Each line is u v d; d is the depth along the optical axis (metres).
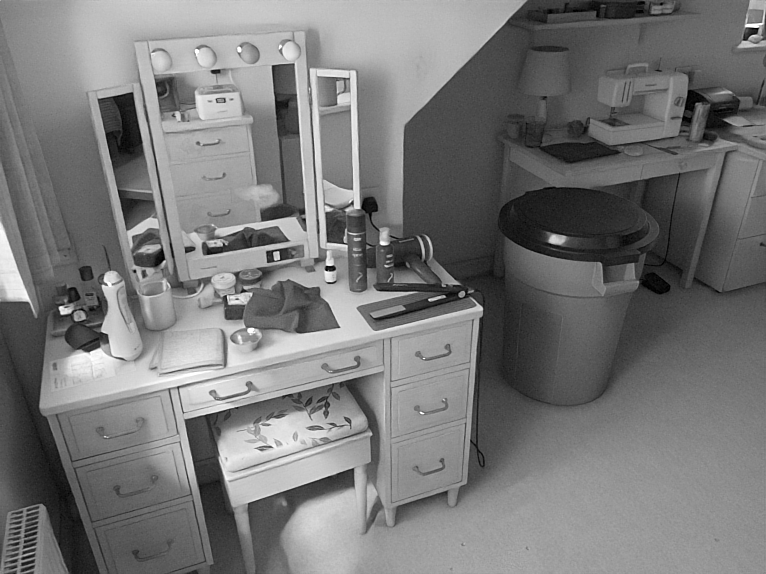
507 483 2.213
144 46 1.501
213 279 1.787
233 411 1.830
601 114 3.311
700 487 2.192
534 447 2.361
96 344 1.606
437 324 1.701
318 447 1.776
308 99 1.697
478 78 2.968
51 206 1.525
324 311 1.718
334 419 1.799
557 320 2.362
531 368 2.526
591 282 2.240
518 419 2.491
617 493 2.172
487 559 1.954
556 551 1.977
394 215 2.025
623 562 1.942
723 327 3.030
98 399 1.440
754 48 3.434
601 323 2.356
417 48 1.806
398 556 1.965
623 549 1.982
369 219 1.999
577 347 2.400
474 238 3.377
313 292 1.777
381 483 1.966
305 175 1.790
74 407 1.428
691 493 2.170
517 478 2.232
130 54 1.554
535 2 2.900
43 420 1.908
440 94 2.935
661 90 2.920
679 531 2.038
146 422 1.524
